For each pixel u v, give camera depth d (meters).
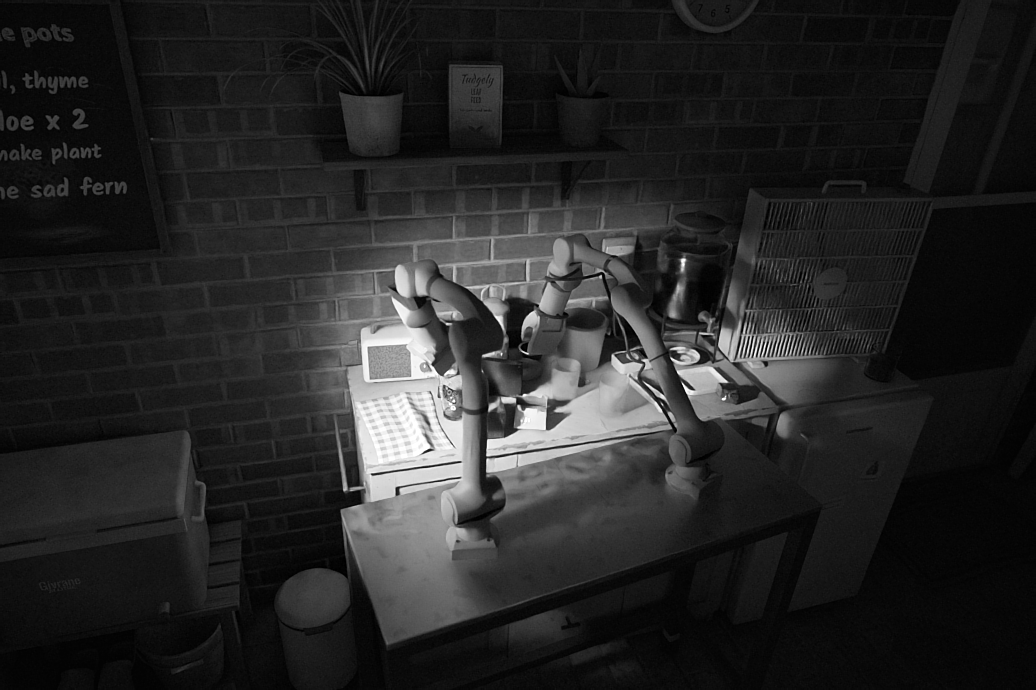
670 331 2.259
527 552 1.403
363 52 1.451
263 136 1.661
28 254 1.621
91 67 1.483
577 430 1.776
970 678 2.195
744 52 1.890
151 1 1.476
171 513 1.655
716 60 1.879
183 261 1.744
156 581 1.738
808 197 1.898
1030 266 2.608
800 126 2.046
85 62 1.476
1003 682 2.184
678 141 1.961
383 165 1.589
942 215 2.369
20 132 1.503
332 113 1.677
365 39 1.405
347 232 1.824
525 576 1.349
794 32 1.903
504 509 1.508
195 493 1.885
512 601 1.295
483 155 1.646
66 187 1.577
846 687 2.152
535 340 1.877
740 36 1.866
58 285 1.690
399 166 1.600
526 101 1.795
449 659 2.045
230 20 1.529
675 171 2.006
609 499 1.548
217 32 1.533
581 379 1.967
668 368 1.572
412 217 1.857
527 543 1.424
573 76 1.794
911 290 2.495
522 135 1.830
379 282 1.914
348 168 1.571
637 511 1.518
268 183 1.712
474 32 1.679
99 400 1.853
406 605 1.278
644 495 1.563
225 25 1.531
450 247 1.923
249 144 1.658
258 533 2.200
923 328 2.606
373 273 1.899
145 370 1.849
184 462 1.777
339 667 2.014
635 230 2.060
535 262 2.017
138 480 1.700
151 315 1.788
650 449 1.709
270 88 1.614
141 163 1.597
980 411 2.950
